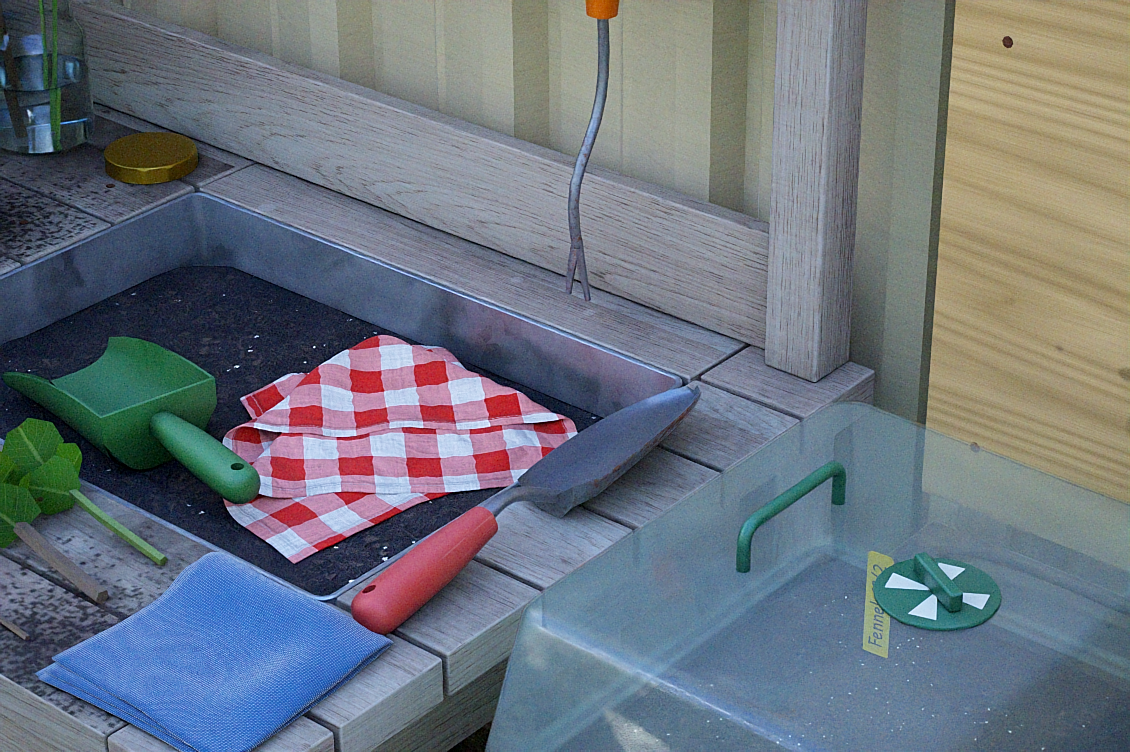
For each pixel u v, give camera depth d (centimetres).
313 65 211.2
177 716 141.1
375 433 178.9
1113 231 157.8
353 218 199.3
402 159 196.4
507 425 180.2
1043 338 164.4
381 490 173.4
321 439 178.2
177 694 142.9
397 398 182.7
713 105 184.6
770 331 176.0
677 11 183.1
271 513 171.1
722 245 178.0
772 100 183.1
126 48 213.8
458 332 189.8
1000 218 163.0
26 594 153.4
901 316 180.2
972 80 160.4
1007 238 163.2
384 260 193.0
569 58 194.7
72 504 160.5
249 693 142.3
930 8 168.6
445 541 151.9
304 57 212.1
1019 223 162.2
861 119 169.2
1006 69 158.4
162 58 211.1
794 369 175.9
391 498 173.1
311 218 199.4
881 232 178.8
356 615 148.3
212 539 169.2
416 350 186.5
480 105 200.2
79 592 154.0
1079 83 155.3
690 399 169.9
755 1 182.2
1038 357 165.2
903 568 138.0
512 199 190.1
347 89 198.2
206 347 192.9
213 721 140.7
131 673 144.8
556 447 178.4
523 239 191.0
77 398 185.1
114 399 184.8
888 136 175.2
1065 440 166.3
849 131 168.4
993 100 159.9
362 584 154.0
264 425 178.4
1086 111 155.7
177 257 204.7
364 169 199.8
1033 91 157.7
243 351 192.2
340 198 202.6
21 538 156.3
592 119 176.0
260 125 206.1
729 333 180.7
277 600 148.5
